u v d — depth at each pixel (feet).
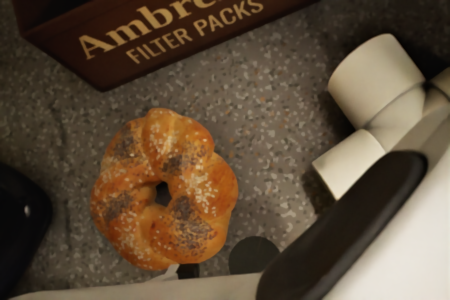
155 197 0.862
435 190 0.166
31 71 0.982
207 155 0.805
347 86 0.715
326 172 0.703
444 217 0.167
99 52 0.805
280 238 0.850
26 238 0.897
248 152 0.870
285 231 0.849
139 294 0.562
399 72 0.685
